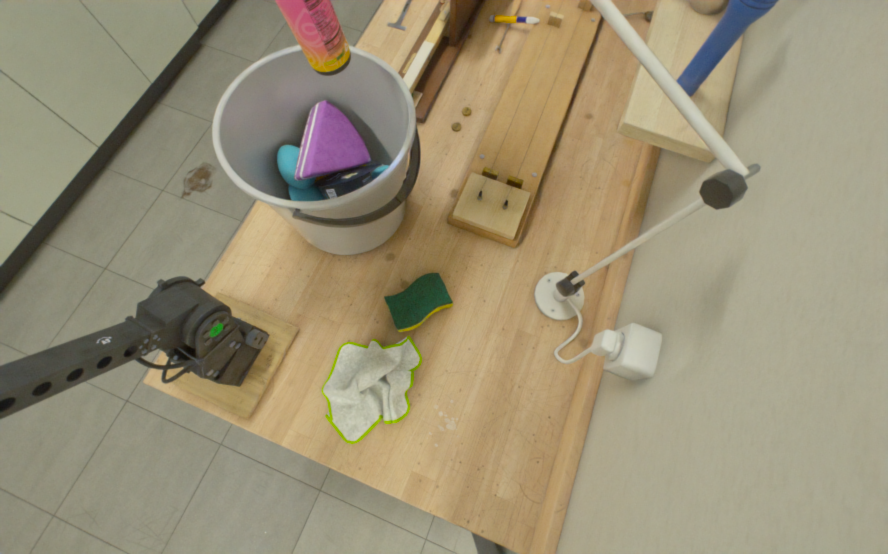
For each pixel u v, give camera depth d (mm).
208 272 1629
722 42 457
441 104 863
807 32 420
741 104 506
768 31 509
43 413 1440
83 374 408
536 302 714
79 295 1586
